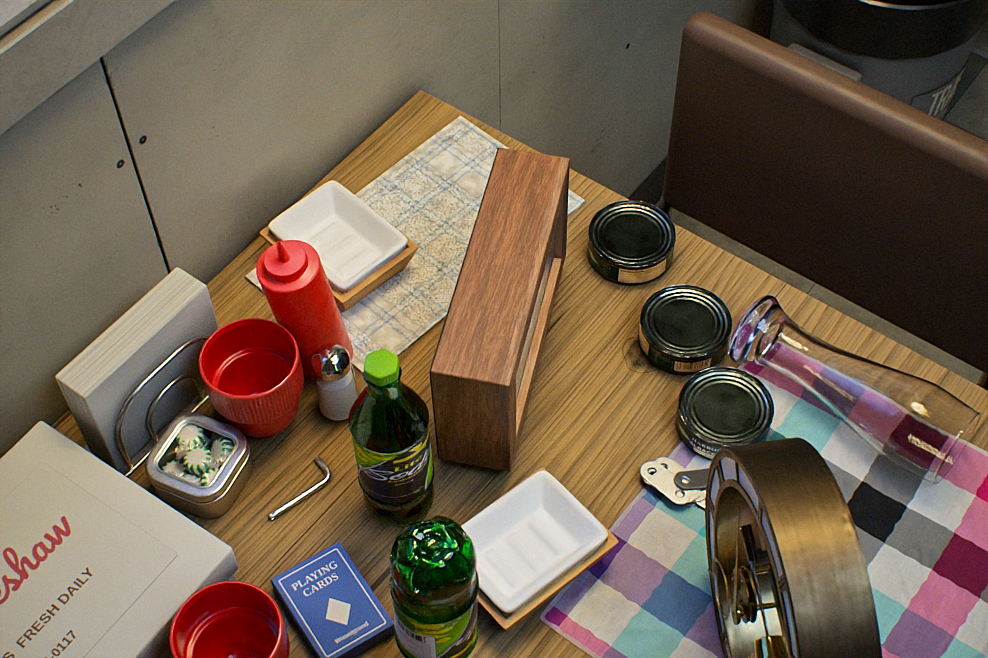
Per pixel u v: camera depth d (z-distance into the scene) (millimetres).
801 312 1376
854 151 1361
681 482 1247
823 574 940
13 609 1126
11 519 1174
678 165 1541
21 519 1173
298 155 1438
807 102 1355
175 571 1144
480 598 1162
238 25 1251
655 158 2321
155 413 1278
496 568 1193
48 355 1263
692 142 1500
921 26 2011
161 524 1170
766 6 2400
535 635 1182
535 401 1320
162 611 1124
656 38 2066
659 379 1332
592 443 1292
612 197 1466
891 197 1372
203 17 1206
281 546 1234
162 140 1245
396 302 1384
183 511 1256
